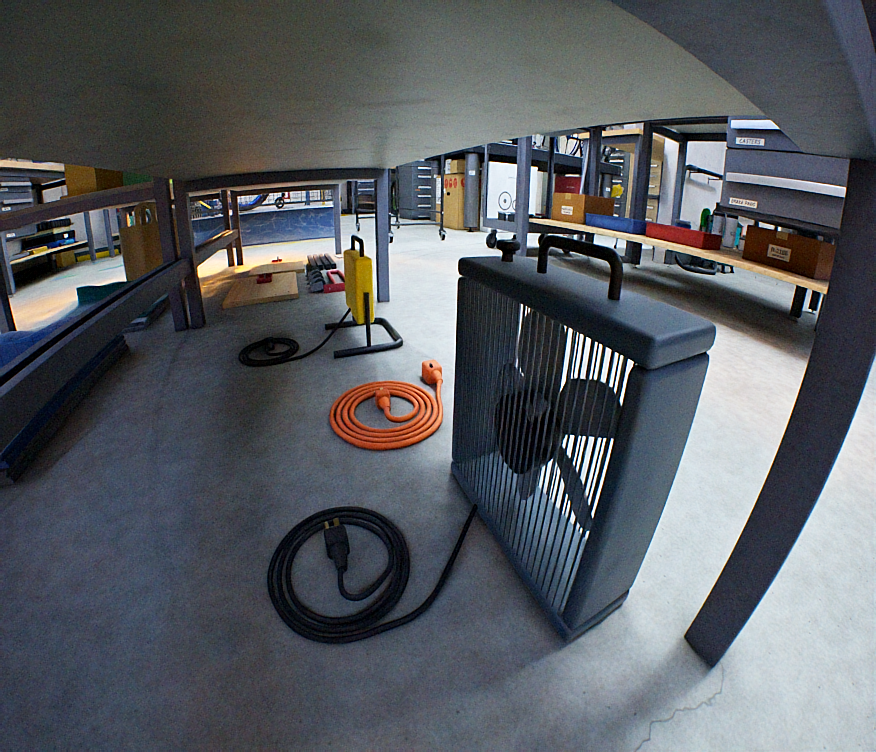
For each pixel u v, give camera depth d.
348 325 1.023
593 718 0.218
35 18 0.074
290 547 0.369
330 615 0.305
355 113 0.348
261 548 0.366
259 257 2.309
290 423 0.593
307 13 0.136
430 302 1.265
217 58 0.167
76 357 0.364
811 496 0.166
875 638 0.188
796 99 0.090
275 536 0.383
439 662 0.270
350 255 0.857
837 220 0.646
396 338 0.923
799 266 0.902
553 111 0.313
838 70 0.060
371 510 0.423
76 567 0.290
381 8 0.138
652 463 0.220
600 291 0.270
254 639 0.273
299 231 3.122
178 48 0.142
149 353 0.846
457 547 0.375
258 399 0.659
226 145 0.448
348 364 0.806
